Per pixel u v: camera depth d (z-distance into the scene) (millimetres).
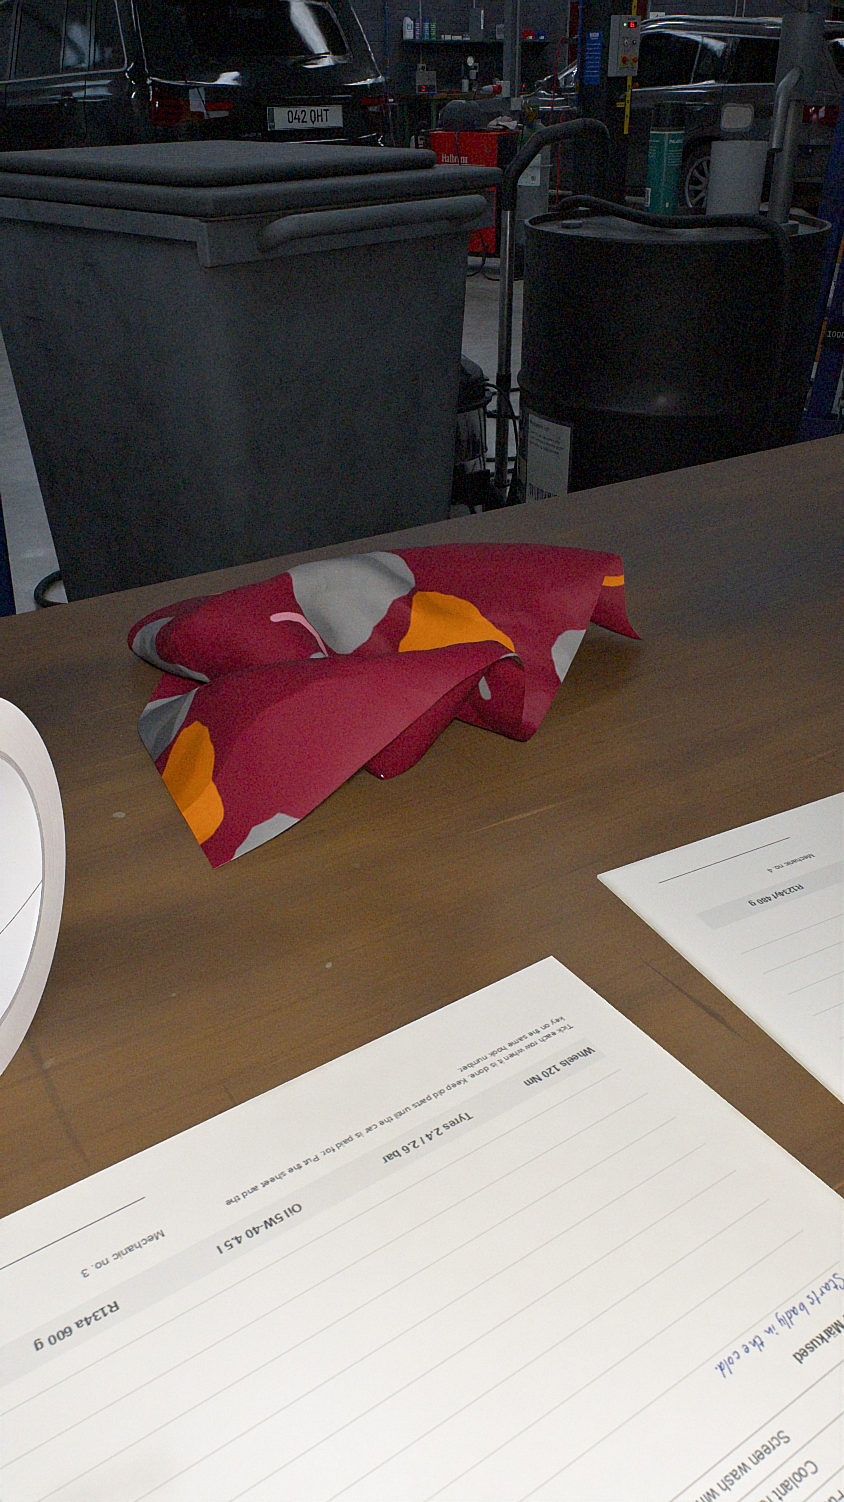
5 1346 252
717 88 8912
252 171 1643
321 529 1934
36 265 1874
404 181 1748
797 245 2075
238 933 374
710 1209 281
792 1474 228
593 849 413
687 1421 237
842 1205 281
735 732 485
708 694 514
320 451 1867
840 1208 281
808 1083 317
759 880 393
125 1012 343
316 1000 347
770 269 2067
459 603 504
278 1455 232
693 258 2031
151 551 1997
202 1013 343
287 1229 277
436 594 509
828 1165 293
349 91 6726
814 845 411
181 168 1608
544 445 2332
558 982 351
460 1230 276
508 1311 258
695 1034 334
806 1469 228
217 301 1634
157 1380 245
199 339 1672
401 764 448
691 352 2110
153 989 352
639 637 552
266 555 1865
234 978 356
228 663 473
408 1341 252
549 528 701
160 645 500
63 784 454
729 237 2159
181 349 1709
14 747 317
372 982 354
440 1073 319
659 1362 248
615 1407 239
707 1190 285
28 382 2042
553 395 2263
